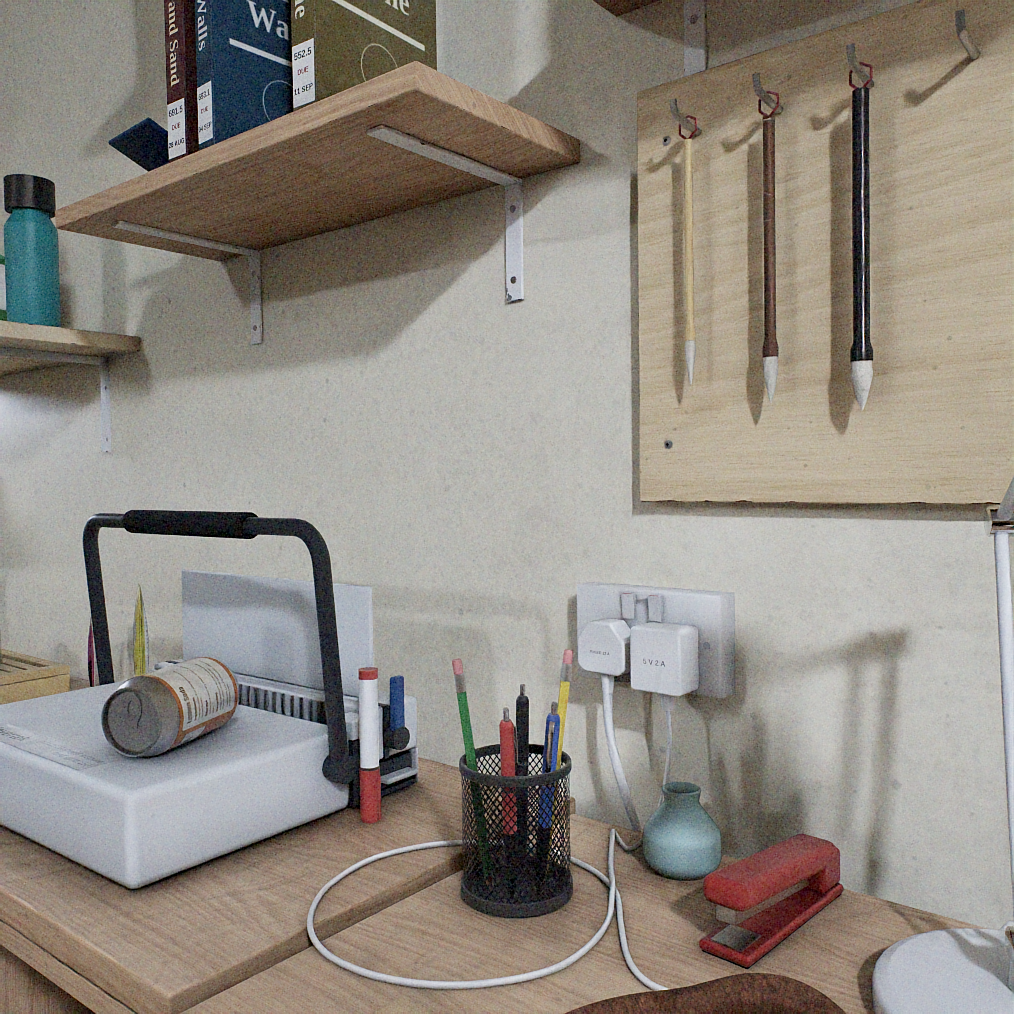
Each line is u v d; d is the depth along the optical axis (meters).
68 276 1.512
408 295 1.017
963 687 0.670
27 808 0.765
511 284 0.918
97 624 1.033
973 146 0.640
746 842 0.782
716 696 0.766
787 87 0.721
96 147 1.439
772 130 0.707
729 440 0.761
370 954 0.589
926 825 0.690
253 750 0.769
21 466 1.647
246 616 1.003
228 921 0.635
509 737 0.630
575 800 0.869
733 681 0.781
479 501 0.961
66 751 0.773
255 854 0.748
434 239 0.989
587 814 0.886
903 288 0.671
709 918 0.630
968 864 0.672
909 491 0.673
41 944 0.651
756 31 0.754
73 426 1.519
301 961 0.582
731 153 0.752
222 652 1.033
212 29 0.892
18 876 0.714
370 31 0.860
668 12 0.804
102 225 1.058
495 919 0.632
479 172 0.876
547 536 0.906
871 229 0.684
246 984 0.556
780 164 0.727
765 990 0.224
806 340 0.718
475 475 0.963
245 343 1.211
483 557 0.960
